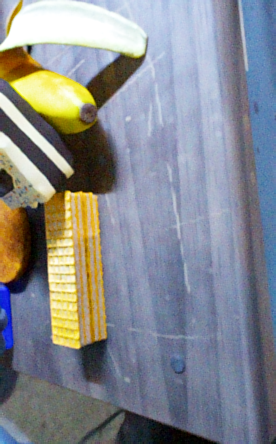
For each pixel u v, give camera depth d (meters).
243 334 0.160
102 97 0.217
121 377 0.212
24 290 0.284
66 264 0.207
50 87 0.198
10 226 0.275
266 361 0.169
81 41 0.194
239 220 0.162
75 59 0.234
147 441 0.852
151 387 0.196
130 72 0.201
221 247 0.165
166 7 0.183
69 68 0.239
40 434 0.633
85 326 0.207
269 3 0.281
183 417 0.182
